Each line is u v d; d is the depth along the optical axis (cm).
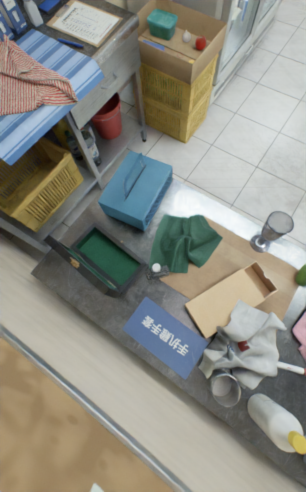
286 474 69.0
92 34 113.1
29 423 19.7
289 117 195.9
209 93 174.0
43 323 48.8
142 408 41.4
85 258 77.3
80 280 79.3
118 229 84.9
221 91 208.0
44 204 143.2
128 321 67.7
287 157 183.2
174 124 186.0
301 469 61.4
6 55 105.7
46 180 133.5
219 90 192.7
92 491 17.6
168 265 78.4
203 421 59.9
